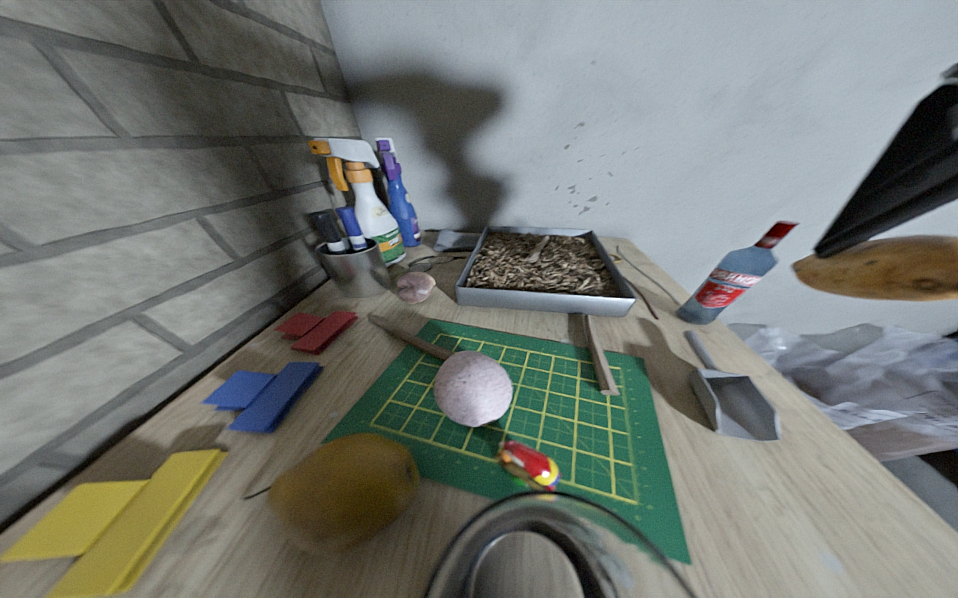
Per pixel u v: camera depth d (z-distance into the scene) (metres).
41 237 0.163
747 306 0.759
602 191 0.540
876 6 0.337
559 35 0.377
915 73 0.380
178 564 0.136
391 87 0.436
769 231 0.234
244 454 0.183
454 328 0.301
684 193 0.531
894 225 0.132
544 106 0.440
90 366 0.187
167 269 0.225
